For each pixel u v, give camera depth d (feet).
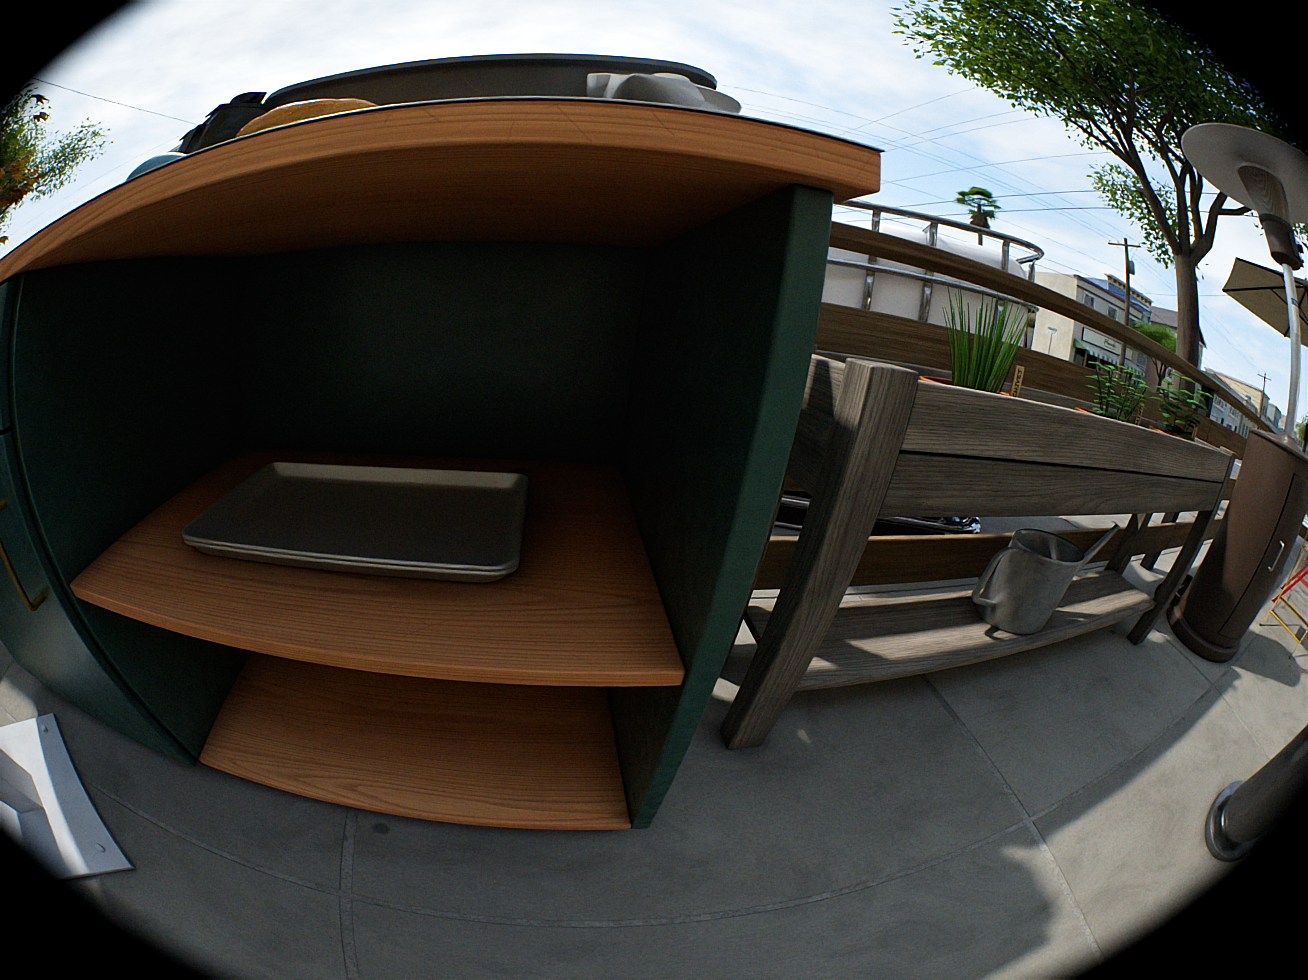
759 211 0.876
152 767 1.193
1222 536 2.719
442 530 1.693
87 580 0.944
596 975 0.678
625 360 2.391
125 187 0.435
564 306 2.252
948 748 2.241
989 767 1.998
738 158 0.634
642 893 1.323
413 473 2.030
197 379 1.771
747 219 0.943
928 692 2.809
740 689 2.352
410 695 2.219
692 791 2.050
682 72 0.918
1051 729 2.202
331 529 1.590
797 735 2.482
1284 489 1.726
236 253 1.649
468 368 2.323
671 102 0.713
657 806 1.491
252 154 0.506
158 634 1.394
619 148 0.621
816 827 1.748
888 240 2.477
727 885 1.375
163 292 1.323
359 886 1.035
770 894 1.286
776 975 0.618
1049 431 1.760
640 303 2.283
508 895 1.224
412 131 0.554
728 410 1.043
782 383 0.866
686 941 0.967
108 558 1.103
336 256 1.994
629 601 1.441
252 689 1.933
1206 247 5.699
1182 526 4.199
